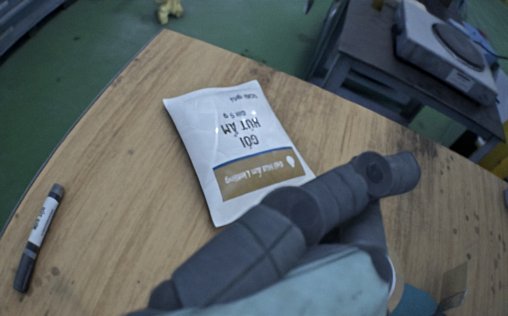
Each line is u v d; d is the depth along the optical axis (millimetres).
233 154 376
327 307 98
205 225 362
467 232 445
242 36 1957
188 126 397
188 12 1987
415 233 422
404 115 1577
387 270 115
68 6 1783
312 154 456
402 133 530
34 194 325
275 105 492
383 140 508
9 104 1295
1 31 1253
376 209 156
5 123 1235
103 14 1811
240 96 436
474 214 470
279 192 127
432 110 2035
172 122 430
